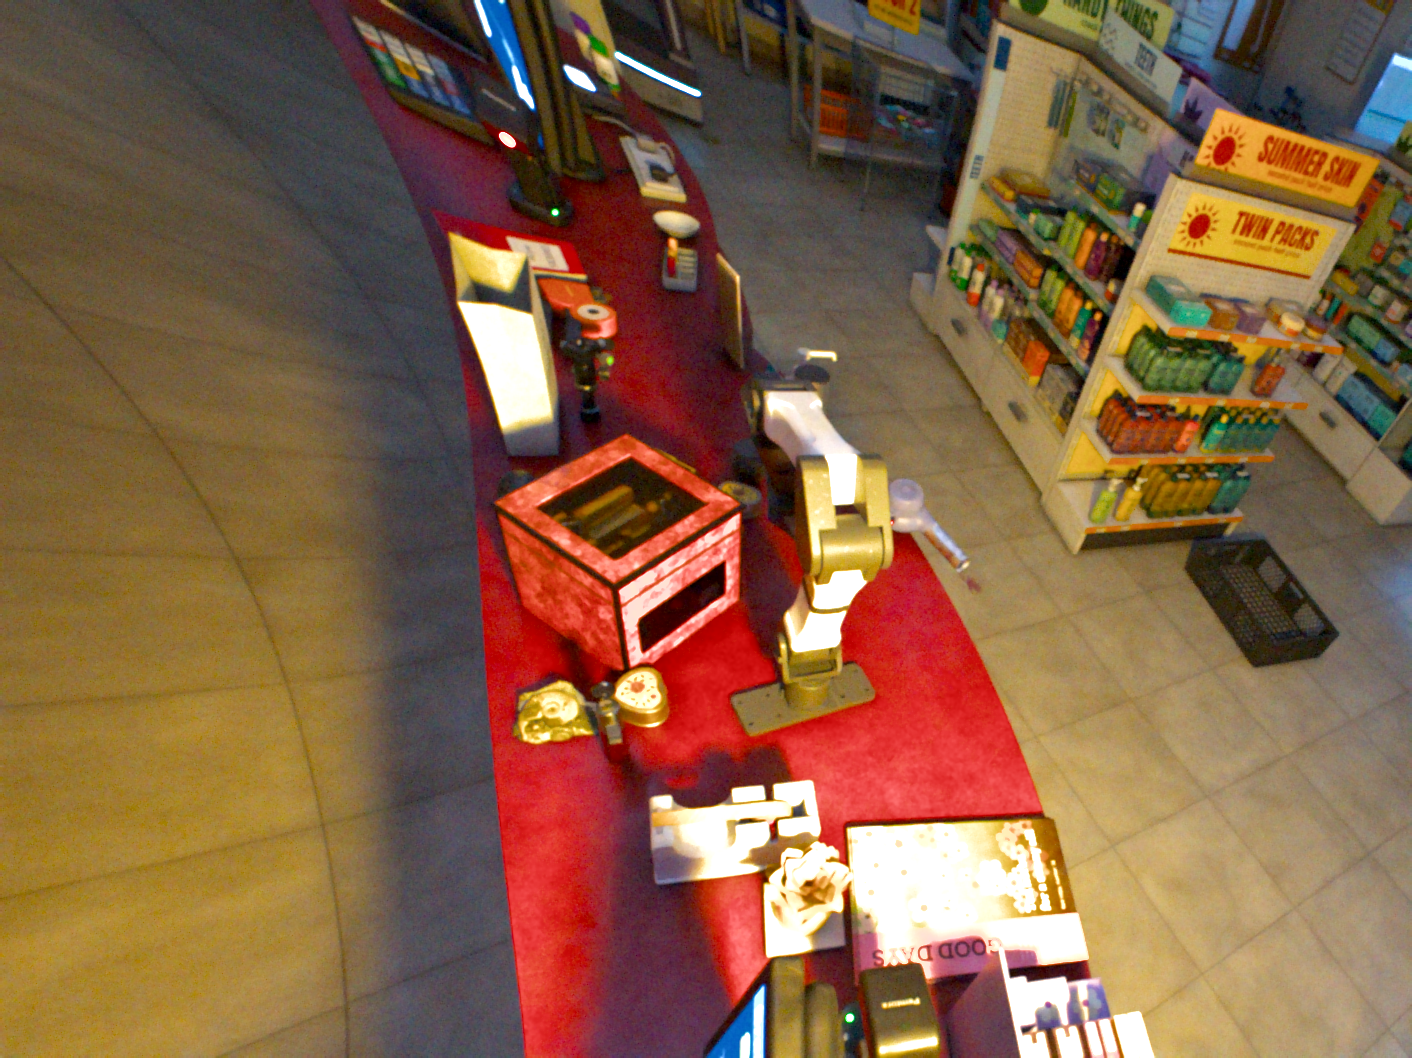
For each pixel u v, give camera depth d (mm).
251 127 3143
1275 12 7466
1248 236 2582
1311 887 2479
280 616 1970
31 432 2143
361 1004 1525
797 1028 551
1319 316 4400
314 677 1891
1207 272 2645
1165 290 2487
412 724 1882
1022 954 966
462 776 1844
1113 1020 828
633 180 1978
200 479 2164
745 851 893
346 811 1721
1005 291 3440
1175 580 3293
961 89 5370
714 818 863
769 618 1196
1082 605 2998
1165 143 2841
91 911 1573
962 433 3480
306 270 2790
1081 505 3140
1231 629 3176
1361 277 4220
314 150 3205
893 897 959
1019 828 1079
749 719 1062
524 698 966
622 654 1009
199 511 2104
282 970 1540
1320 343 2827
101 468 2122
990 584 2905
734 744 1042
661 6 4503
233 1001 1511
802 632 962
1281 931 2336
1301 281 2858
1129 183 2756
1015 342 3309
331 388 2492
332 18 1836
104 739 1740
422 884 1670
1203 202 2396
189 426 2261
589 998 796
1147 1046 817
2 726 1737
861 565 820
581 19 2232
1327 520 4051
